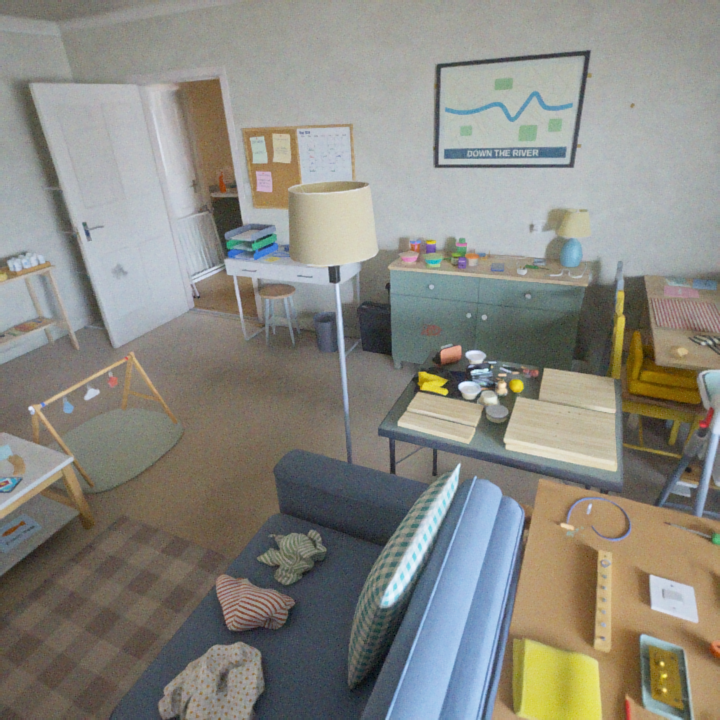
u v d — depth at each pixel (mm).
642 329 2968
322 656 1300
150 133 4192
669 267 2924
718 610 1062
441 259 3281
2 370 3937
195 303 5090
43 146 4088
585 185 2923
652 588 1107
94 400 3439
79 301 4598
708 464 1575
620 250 2997
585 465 1524
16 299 4082
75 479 2240
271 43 3351
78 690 1691
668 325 2327
